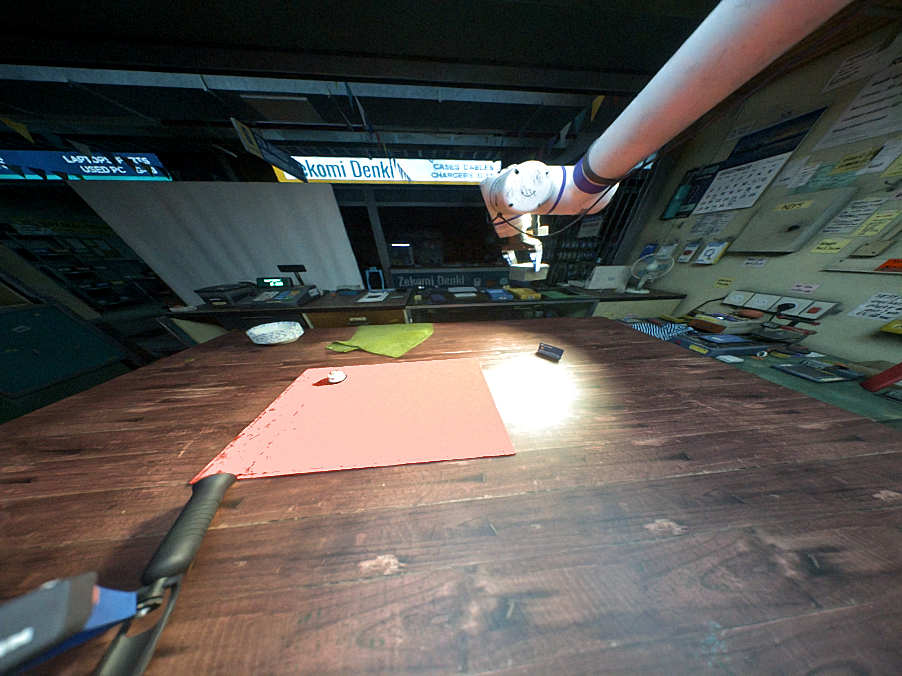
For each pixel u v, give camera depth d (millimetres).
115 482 335
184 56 853
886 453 364
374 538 266
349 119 1520
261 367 664
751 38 182
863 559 242
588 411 467
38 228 3472
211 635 200
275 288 1170
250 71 898
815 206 777
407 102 1353
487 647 192
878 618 204
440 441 395
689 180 1151
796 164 844
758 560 243
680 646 191
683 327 960
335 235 1378
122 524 283
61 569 243
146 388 568
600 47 873
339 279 1570
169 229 1274
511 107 1415
